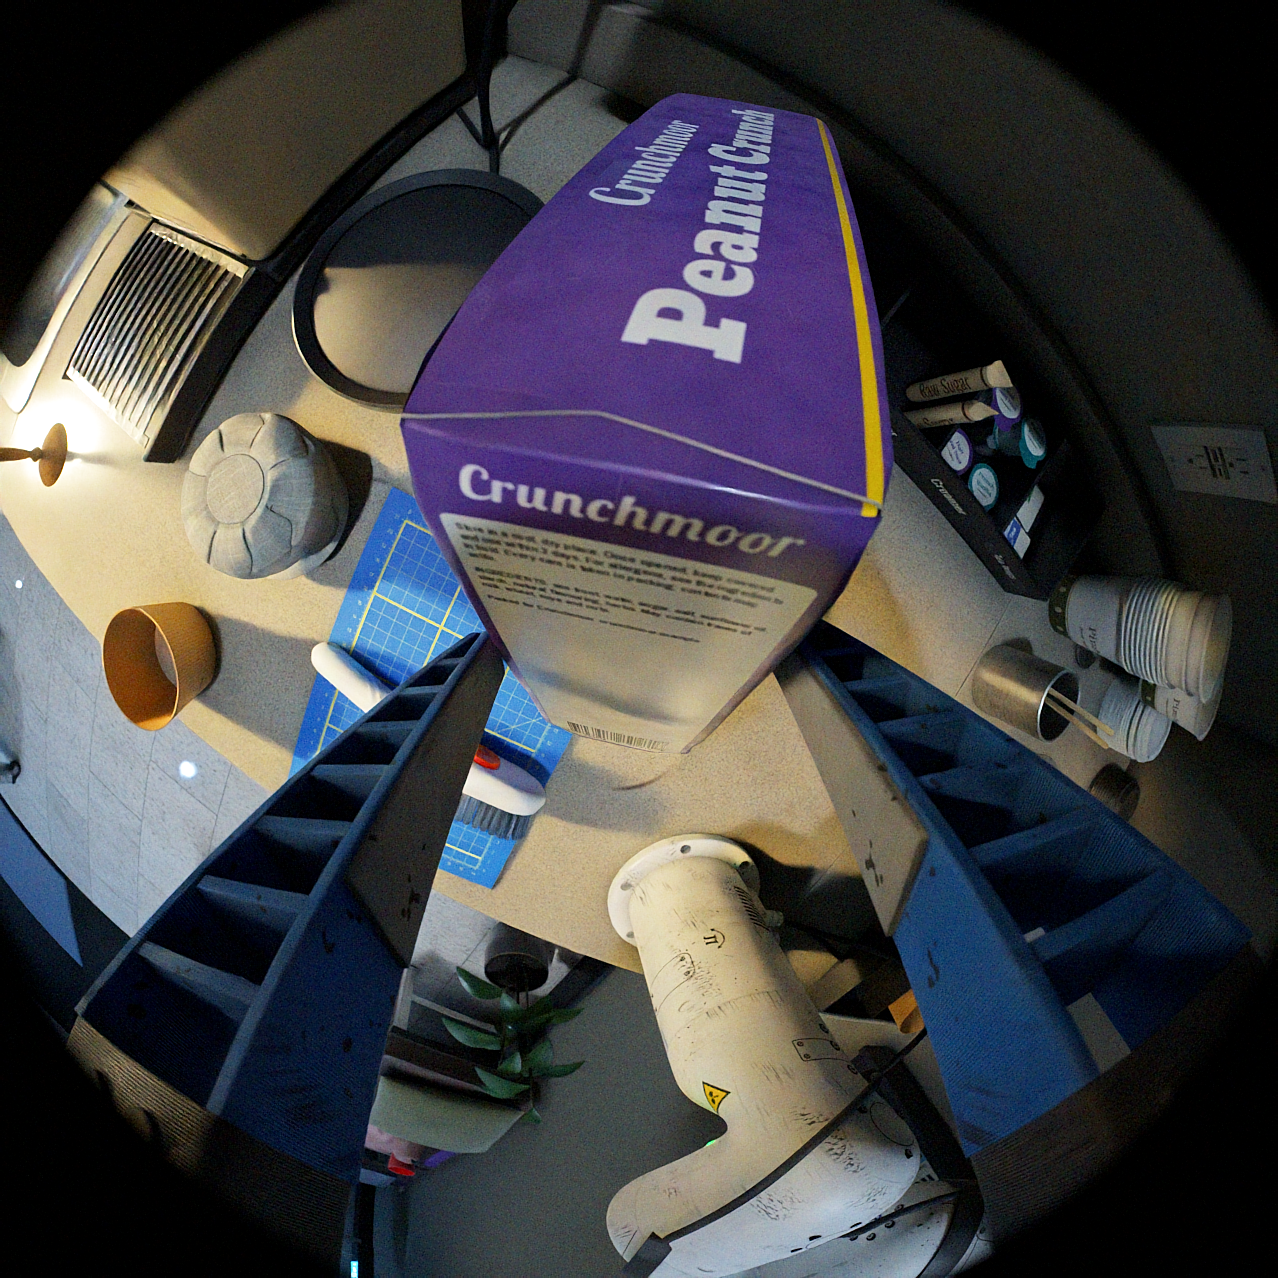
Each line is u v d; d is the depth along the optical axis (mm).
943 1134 389
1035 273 224
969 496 320
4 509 204
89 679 1011
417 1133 919
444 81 190
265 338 259
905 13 87
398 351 271
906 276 277
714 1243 117
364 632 317
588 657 82
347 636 315
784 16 131
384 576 312
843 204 60
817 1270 103
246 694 311
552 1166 904
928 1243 86
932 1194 120
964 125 151
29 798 977
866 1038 647
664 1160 721
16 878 966
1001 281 242
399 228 248
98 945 1162
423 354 274
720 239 52
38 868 1014
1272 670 246
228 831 1214
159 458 234
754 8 132
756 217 55
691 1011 253
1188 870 354
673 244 50
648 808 384
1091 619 356
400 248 252
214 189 123
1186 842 379
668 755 377
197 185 110
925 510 373
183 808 1168
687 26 164
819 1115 156
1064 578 404
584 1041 1232
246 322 240
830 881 438
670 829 392
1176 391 194
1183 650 250
